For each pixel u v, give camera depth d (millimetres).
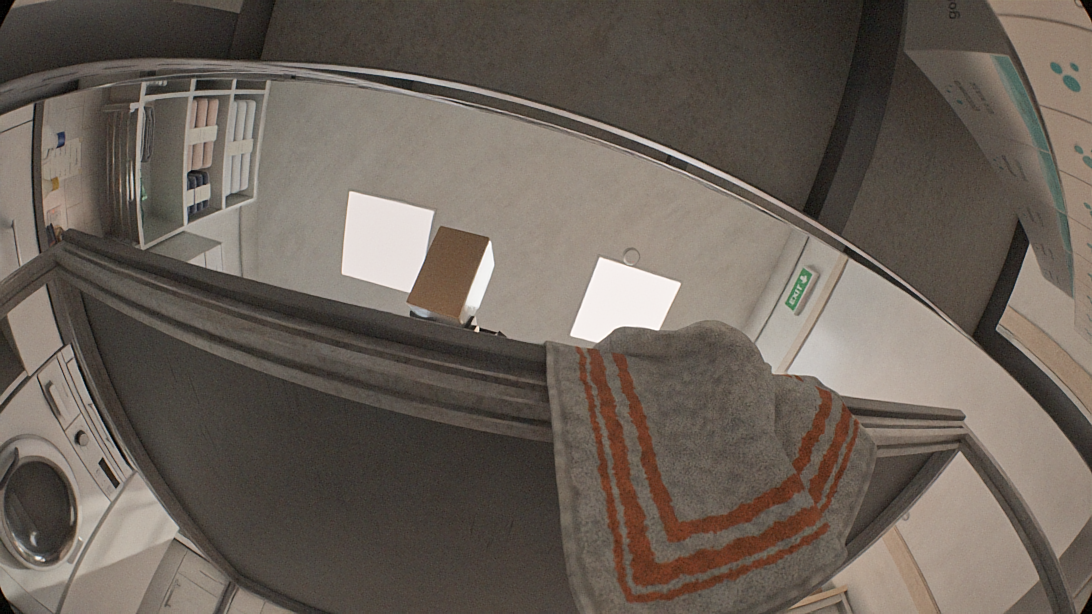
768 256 2240
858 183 196
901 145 196
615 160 1987
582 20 177
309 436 320
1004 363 222
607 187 2058
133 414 341
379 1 165
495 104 500
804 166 213
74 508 311
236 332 221
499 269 2281
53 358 346
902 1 122
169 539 814
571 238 2196
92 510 410
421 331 270
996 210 207
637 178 2032
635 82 194
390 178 2008
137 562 562
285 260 2217
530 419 263
